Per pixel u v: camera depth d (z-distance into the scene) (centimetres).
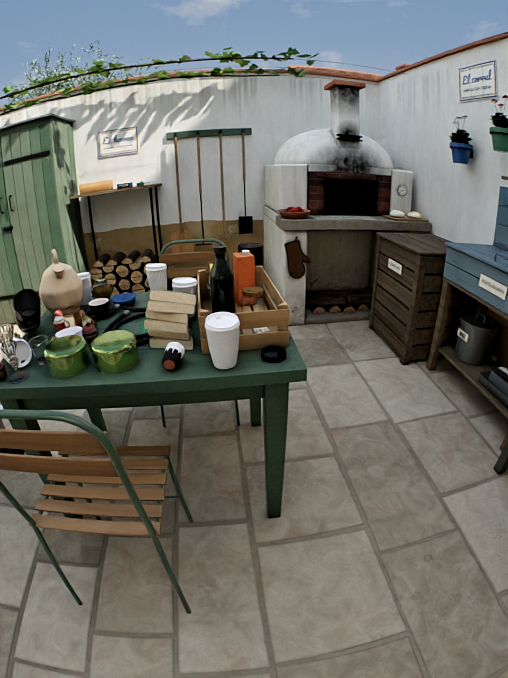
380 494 138.6
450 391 202.2
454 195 228.7
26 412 53.1
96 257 348.8
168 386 92.1
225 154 324.7
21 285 296.7
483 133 180.1
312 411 194.0
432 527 119.0
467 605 84.6
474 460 148.5
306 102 308.1
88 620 85.9
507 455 131.6
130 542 118.9
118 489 91.2
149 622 88.9
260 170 336.0
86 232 339.5
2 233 271.7
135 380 91.3
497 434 162.2
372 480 146.3
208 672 74.1
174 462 160.9
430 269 203.6
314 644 82.3
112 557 111.7
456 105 198.2
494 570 94.1
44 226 276.8
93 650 75.7
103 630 83.6
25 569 99.1
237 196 345.4
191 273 183.7
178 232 348.0
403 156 290.4
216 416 192.4
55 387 88.1
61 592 93.9
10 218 267.1
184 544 120.0
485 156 184.9
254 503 138.9
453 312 219.8
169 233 353.3
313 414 191.6
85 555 110.7
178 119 302.7
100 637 80.7
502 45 132.5
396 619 86.4
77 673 66.6
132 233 347.7
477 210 206.1
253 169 334.7
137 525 80.5
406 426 177.3
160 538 121.9
